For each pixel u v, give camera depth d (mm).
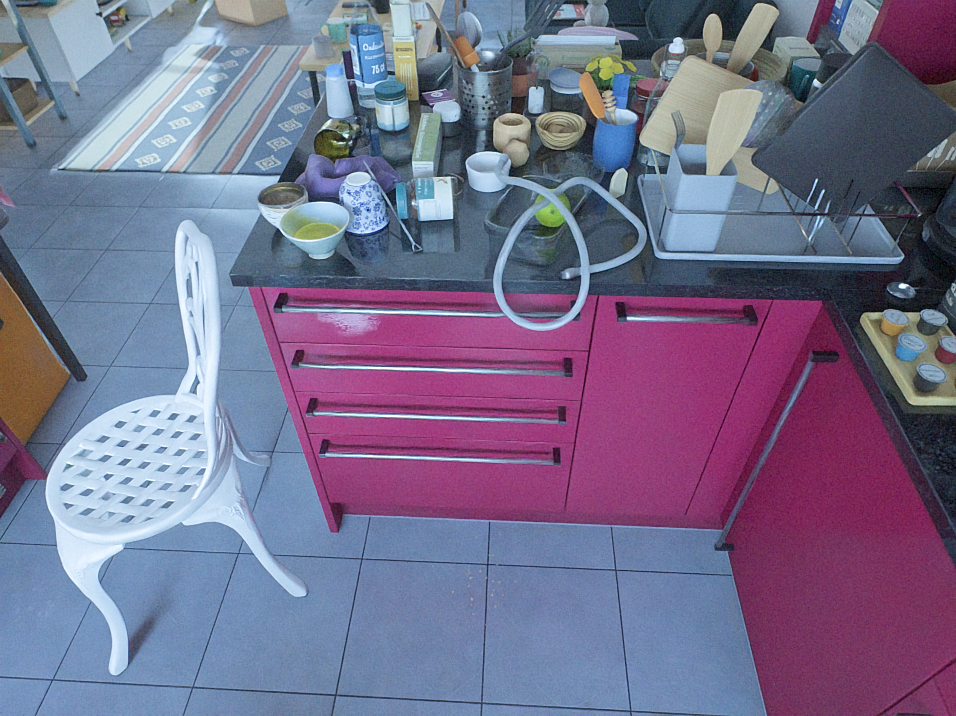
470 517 1765
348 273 1098
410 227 1194
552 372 1205
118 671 1484
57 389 2116
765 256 1098
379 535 1750
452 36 4467
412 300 1150
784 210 1213
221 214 2894
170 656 1530
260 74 4020
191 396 1508
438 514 1763
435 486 1567
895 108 1020
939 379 864
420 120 1375
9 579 1672
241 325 2363
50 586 1658
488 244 1153
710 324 1153
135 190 3051
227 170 3164
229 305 2447
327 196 1216
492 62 1477
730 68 1279
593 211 1225
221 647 1543
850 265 1097
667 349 1202
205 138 3414
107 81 3979
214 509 1355
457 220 1209
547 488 1548
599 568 1676
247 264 1119
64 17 3587
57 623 1589
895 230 1169
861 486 972
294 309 1125
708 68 1092
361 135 1459
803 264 1101
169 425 1493
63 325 2374
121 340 2313
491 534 1748
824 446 1088
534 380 1281
